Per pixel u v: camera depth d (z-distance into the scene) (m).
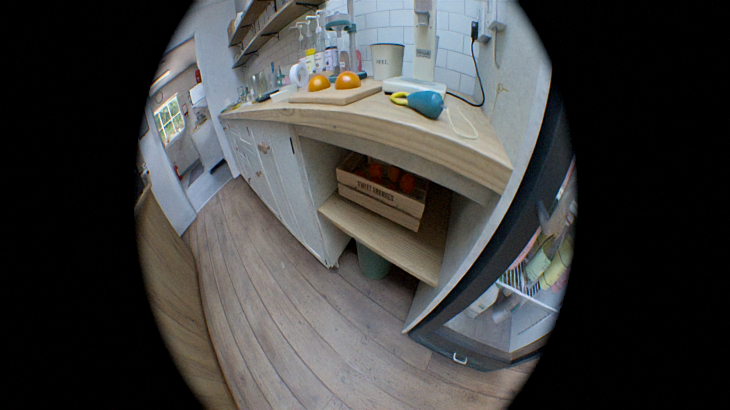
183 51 1.097
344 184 0.646
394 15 0.497
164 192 0.899
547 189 0.084
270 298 0.871
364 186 0.569
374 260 0.789
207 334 0.568
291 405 0.450
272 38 0.975
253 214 1.424
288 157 0.539
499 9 0.093
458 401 0.372
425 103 0.206
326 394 0.516
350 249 1.120
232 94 1.558
